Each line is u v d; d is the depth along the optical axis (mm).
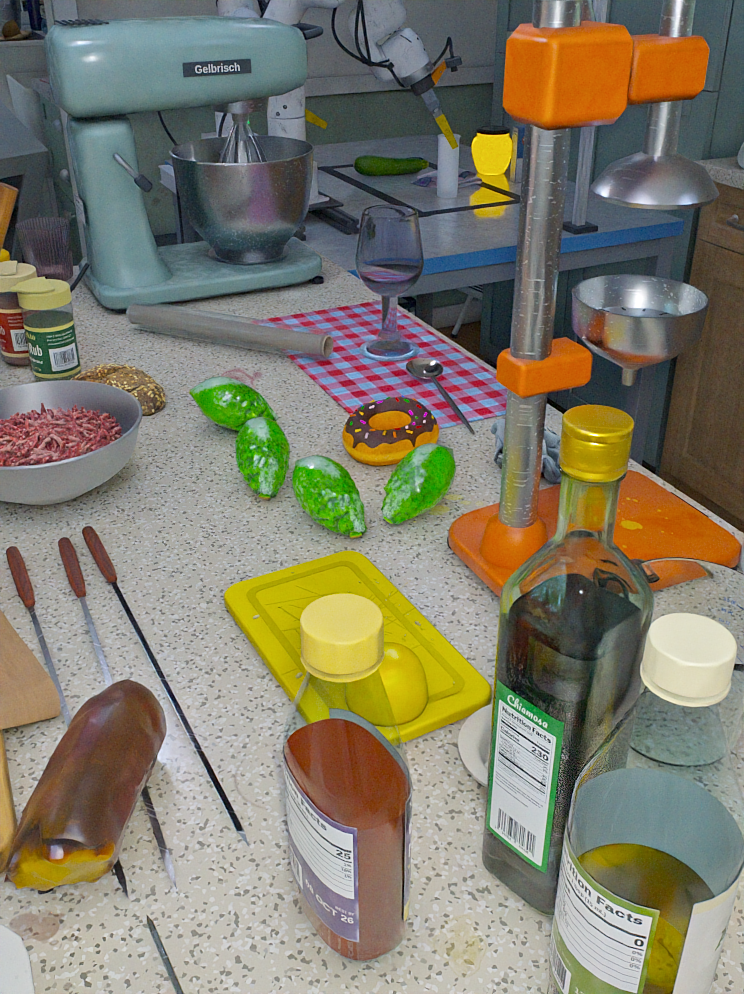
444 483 909
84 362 1259
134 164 1371
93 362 1259
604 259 2107
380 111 3441
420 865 583
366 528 910
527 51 627
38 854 536
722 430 2454
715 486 2520
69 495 915
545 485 978
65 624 786
